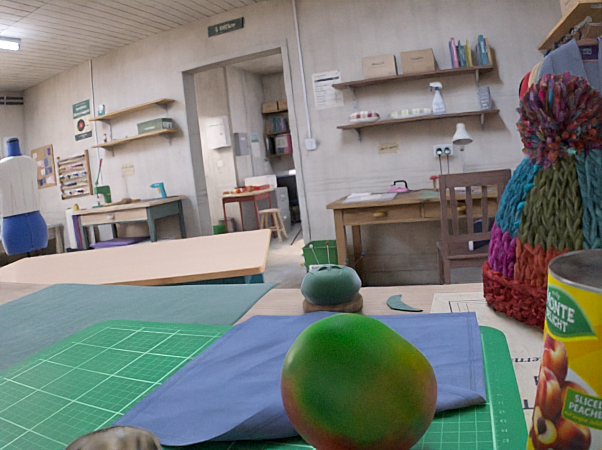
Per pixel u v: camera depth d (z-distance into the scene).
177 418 0.267
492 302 0.399
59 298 0.626
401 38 3.124
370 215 2.859
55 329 0.476
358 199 2.912
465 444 0.207
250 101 7.204
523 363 0.285
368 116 3.130
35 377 0.334
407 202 2.721
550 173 0.321
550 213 0.318
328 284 0.435
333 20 3.268
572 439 0.150
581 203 0.294
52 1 2.512
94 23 3.163
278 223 6.483
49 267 1.718
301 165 3.564
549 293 0.172
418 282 3.389
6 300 0.637
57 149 4.496
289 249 5.470
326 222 3.575
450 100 3.090
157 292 0.615
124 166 4.176
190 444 0.229
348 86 3.135
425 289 0.493
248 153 6.829
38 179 4.676
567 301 0.155
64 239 4.675
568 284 0.154
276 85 7.667
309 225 3.628
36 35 3.040
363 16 3.186
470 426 0.222
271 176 6.773
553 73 1.864
